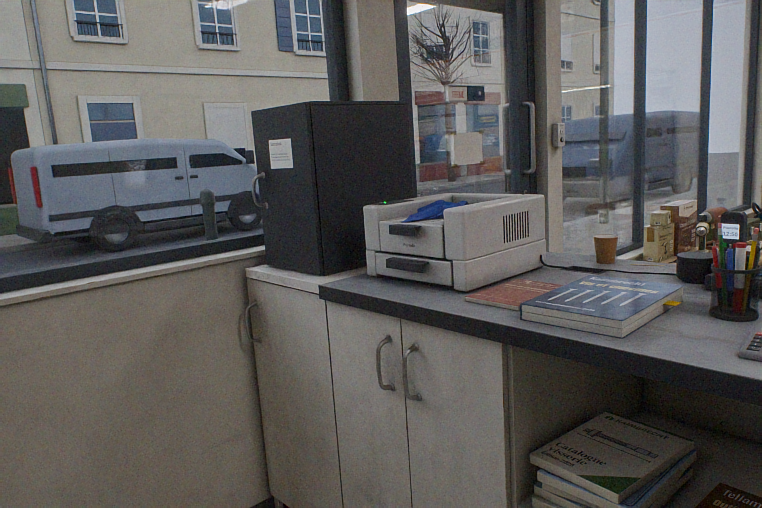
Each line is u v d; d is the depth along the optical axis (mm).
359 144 1774
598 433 1344
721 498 1213
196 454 1916
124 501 1772
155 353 1794
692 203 4119
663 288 1231
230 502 2018
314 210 1689
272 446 2031
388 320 1460
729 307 1113
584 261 1699
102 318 1681
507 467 1263
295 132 1692
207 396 1924
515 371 1231
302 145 1678
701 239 3711
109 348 1702
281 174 1782
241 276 1968
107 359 1701
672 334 1054
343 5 2241
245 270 1976
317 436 1801
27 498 1593
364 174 1798
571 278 1510
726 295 1101
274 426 1995
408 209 1674
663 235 3864
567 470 1205
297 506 1972
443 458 1397
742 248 1111
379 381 1459
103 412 1707
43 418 1602
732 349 965
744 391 861
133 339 1746
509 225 1513
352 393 1627
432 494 1449
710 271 1360
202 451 1930
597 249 1653
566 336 1080
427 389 1398
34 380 1579
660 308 1166
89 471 1695
